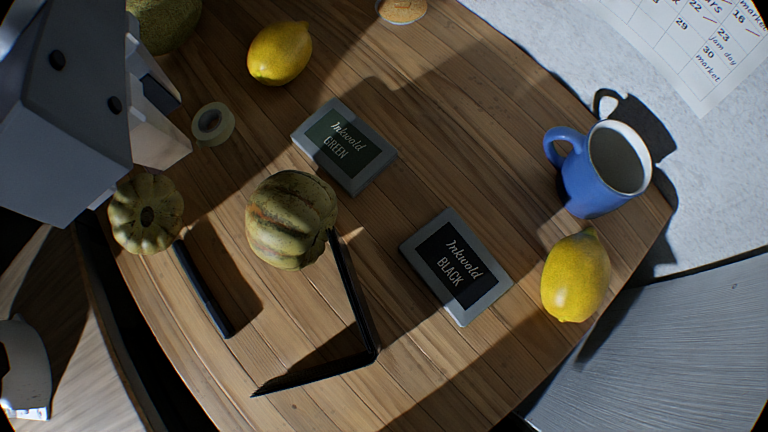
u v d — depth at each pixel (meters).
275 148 0.436
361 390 0.361
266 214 0.322
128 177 0.438
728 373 0.200
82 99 0.072
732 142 0.255
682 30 0.229
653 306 0.446
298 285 0.393
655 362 0.334
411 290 0.388
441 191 0.414
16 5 0.050
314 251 0.367
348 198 0.416
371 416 0.353
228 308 0.388
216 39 0.493
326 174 0.425
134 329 1.006
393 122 0.439
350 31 0.481
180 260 0.389
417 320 0.379
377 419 0.352
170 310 0.388
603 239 0.392
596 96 0.411
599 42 0.345
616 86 0.369
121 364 0.387
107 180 0.087
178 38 0.441
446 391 0.358
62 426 0.338
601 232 0.394
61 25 0.065
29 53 0.052
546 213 0.403
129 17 0.124
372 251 0.400
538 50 0.442
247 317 0.385
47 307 0.389
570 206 0.388
